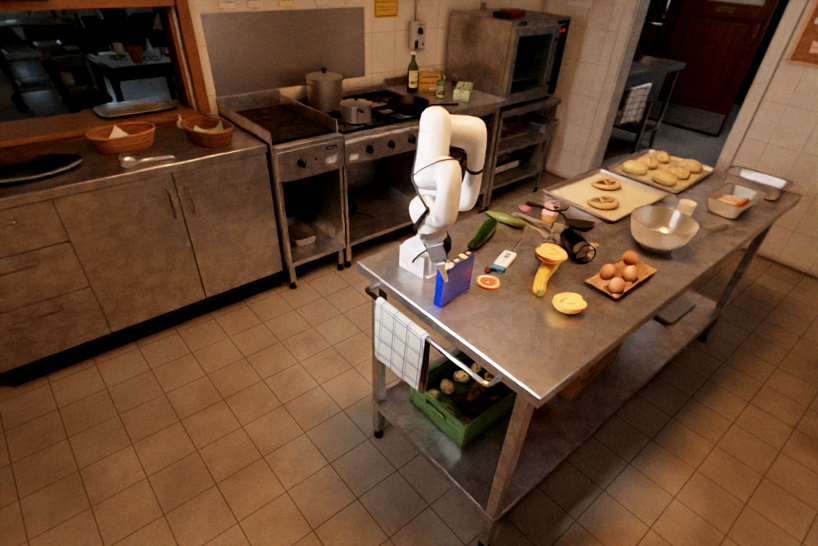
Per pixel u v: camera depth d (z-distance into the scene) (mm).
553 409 1939
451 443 1786
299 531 1737
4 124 2313
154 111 2563
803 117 3028
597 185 2091
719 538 1782
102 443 1998
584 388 2023
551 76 3620
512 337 1282
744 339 2721
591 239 1737
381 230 3155
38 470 1887
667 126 6035
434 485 1907
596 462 2025
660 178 2156
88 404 2157
